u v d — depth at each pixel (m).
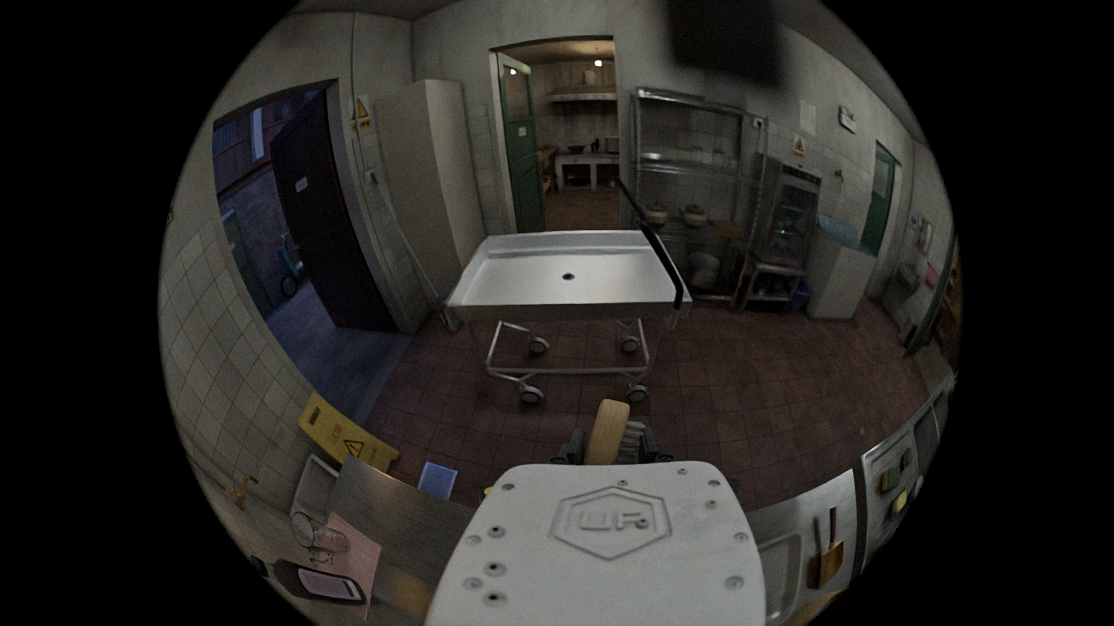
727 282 2.169
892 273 1.416
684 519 0.061
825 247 1.474
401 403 1.510
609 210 3.851
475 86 1.467
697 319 1.948
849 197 1.280
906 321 1.037
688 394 1.456
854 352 1.344
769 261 1.587
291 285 2.833
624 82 1.360
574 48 2.768
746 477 0.966
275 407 0.673
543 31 1.136
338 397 1.502
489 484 0.121
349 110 0.933
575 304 0.946
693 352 1.703
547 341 1.900
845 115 0.757
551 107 4.267
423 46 1.168
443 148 1.466
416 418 1.428
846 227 1.424
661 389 1.513
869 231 1.658
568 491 0.087
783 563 0.159
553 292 1.152
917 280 0.809
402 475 1.116
